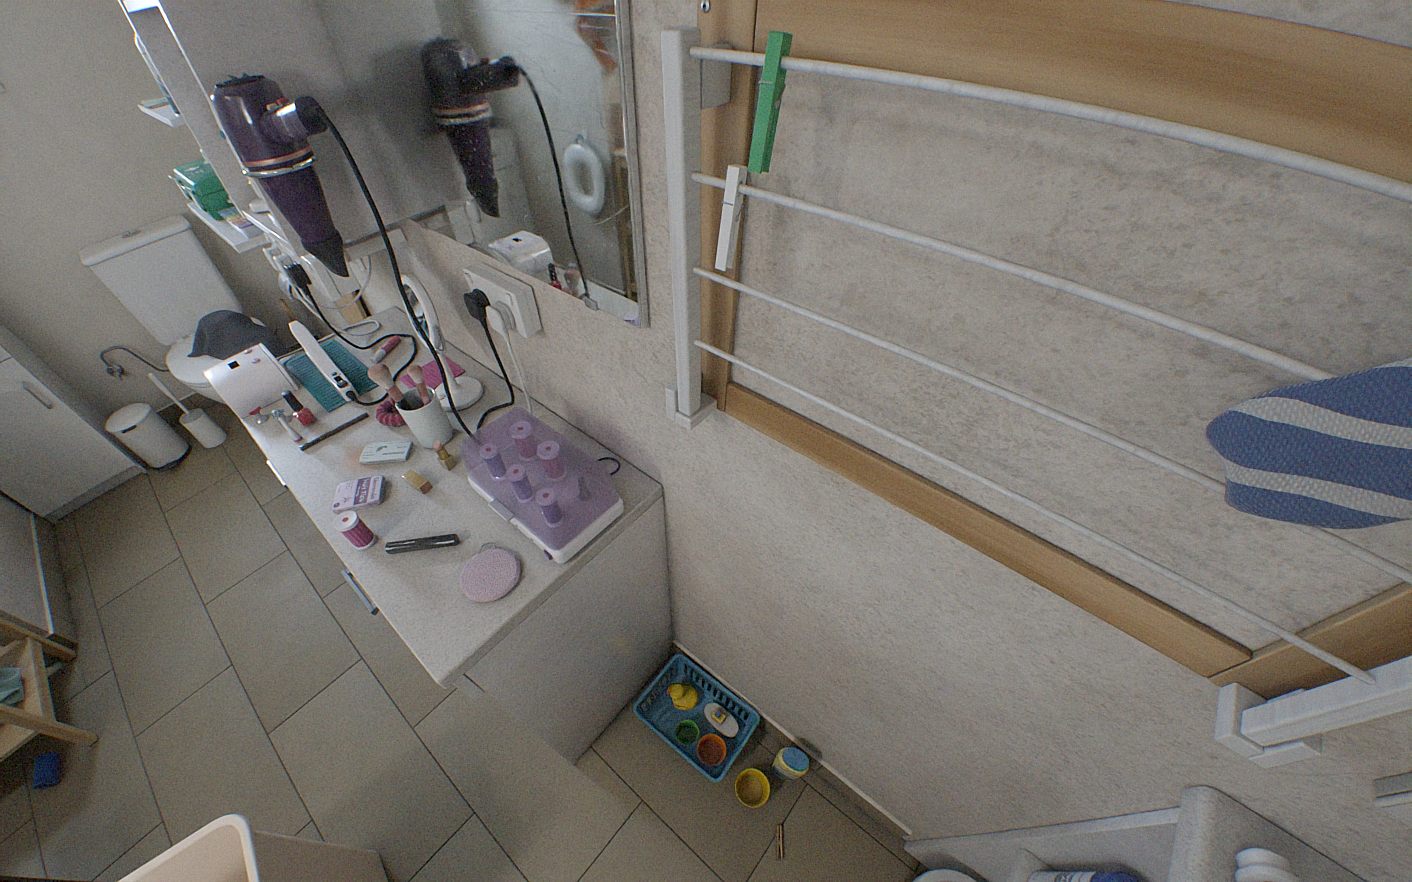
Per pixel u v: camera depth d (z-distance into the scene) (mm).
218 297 1874
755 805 1122
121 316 1764
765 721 1221
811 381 466
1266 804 397
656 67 371
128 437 1748
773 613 830
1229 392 260
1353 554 219
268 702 1306
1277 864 355
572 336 713
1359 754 317
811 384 468
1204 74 190
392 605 662
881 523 521
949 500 428
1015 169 267
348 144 717
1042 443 353
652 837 1118
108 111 1457
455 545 723
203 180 962
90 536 1675
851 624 685
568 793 1178
